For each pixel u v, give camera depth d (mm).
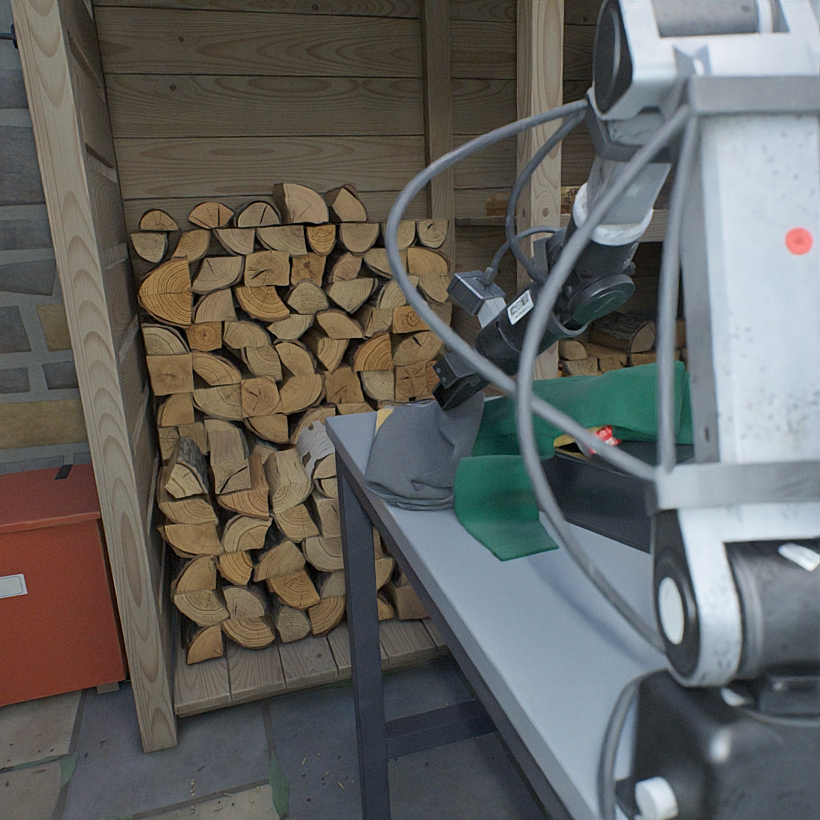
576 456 649
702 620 272
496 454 721
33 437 1933
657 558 320
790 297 290
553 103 1398
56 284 1863
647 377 683
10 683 1600
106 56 1722
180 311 1670
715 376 295
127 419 1336
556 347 1539
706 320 302
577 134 2145
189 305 1673
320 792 1366
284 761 1447
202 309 1693
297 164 1920
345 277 1772
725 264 292
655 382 677
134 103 1765
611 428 695
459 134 2037
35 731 1567
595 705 424
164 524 1529
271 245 1701
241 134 1858
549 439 669
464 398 747
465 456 715
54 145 1157
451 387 744
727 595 273
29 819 1332
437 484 711
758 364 289
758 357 289
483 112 2039
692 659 283
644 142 434
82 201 1190
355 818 1303
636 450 634
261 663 1610
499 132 418
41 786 1411
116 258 1798
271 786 1385
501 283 2192
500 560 603
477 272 706
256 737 1519
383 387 1886
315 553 1621
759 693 285
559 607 530
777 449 287
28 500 1628
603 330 2222
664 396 286
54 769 1454
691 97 290
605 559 599
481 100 2029
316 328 1947
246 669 1591
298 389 1811
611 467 617
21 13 1099
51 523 1525
